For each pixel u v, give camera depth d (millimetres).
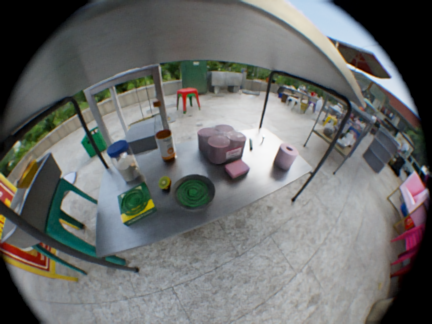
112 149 383
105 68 128
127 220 351
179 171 536
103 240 325
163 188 447
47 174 219
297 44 53
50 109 127
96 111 400
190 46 132
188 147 648
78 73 70
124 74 340
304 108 2485
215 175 523
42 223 156
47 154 237
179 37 80
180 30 59
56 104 148
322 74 128
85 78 120
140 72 366
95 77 167
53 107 138
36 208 143
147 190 429
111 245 320
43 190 190
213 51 188
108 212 397
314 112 2768
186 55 239
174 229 377
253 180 509
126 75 349
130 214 361
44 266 185
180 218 402
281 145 523
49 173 231
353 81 79
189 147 648
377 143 944
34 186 146
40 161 221
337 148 852
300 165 584
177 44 110
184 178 481
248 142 691
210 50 176
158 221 391
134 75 365
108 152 373
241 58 276
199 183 492
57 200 252
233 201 446
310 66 115
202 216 409
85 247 312
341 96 250
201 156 600
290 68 234
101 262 271
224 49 159
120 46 59
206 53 219
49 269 208
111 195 448
